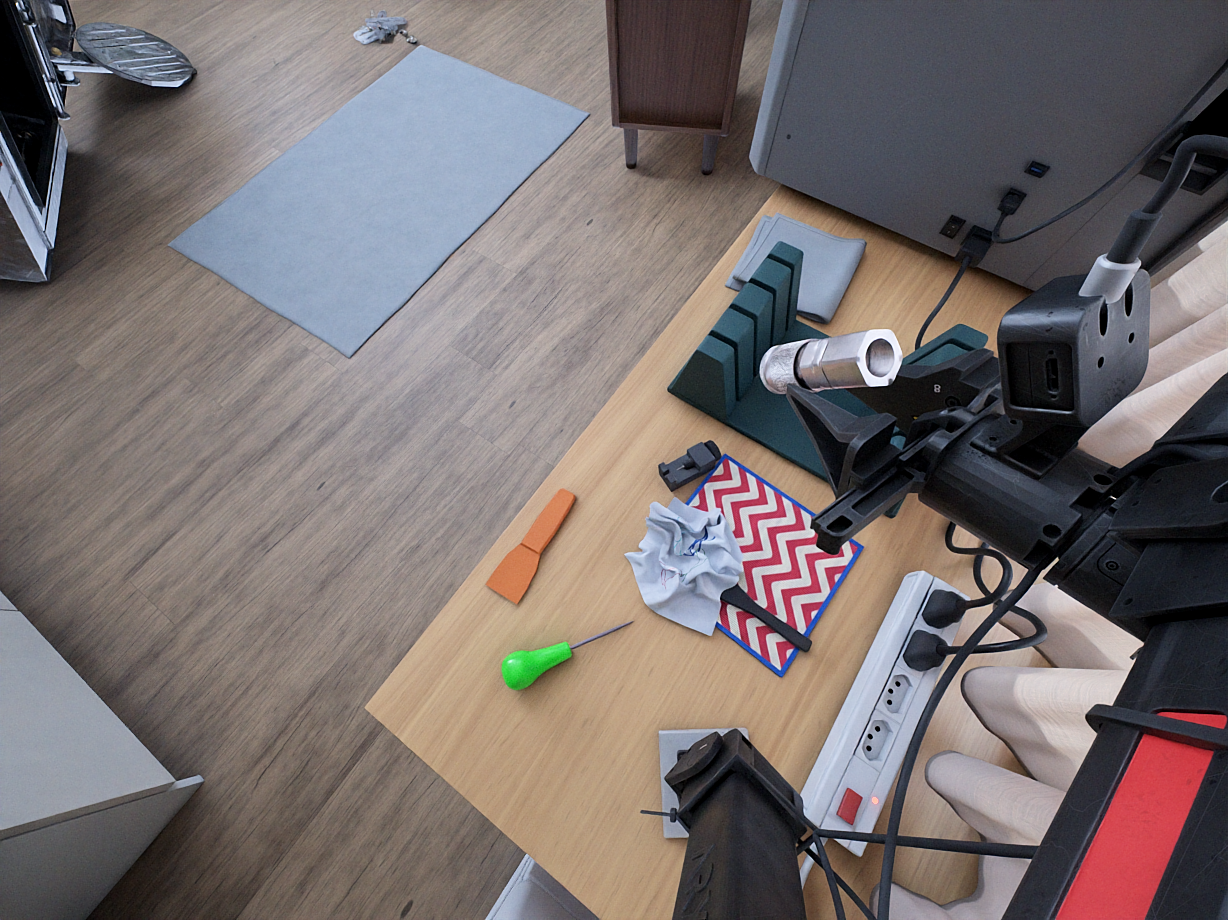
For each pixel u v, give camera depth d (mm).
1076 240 560
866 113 580
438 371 1328
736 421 583
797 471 571
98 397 1324
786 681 488
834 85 576
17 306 1450
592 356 1334
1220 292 477
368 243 1503
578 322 1377
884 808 446
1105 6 414
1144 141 465
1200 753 104
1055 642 424
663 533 516
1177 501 154
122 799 818
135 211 1586
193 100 1794
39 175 1483
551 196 1565
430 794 960
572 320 1381
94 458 1255
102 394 1327
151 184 1632
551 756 468
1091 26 427
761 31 1867
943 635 465
